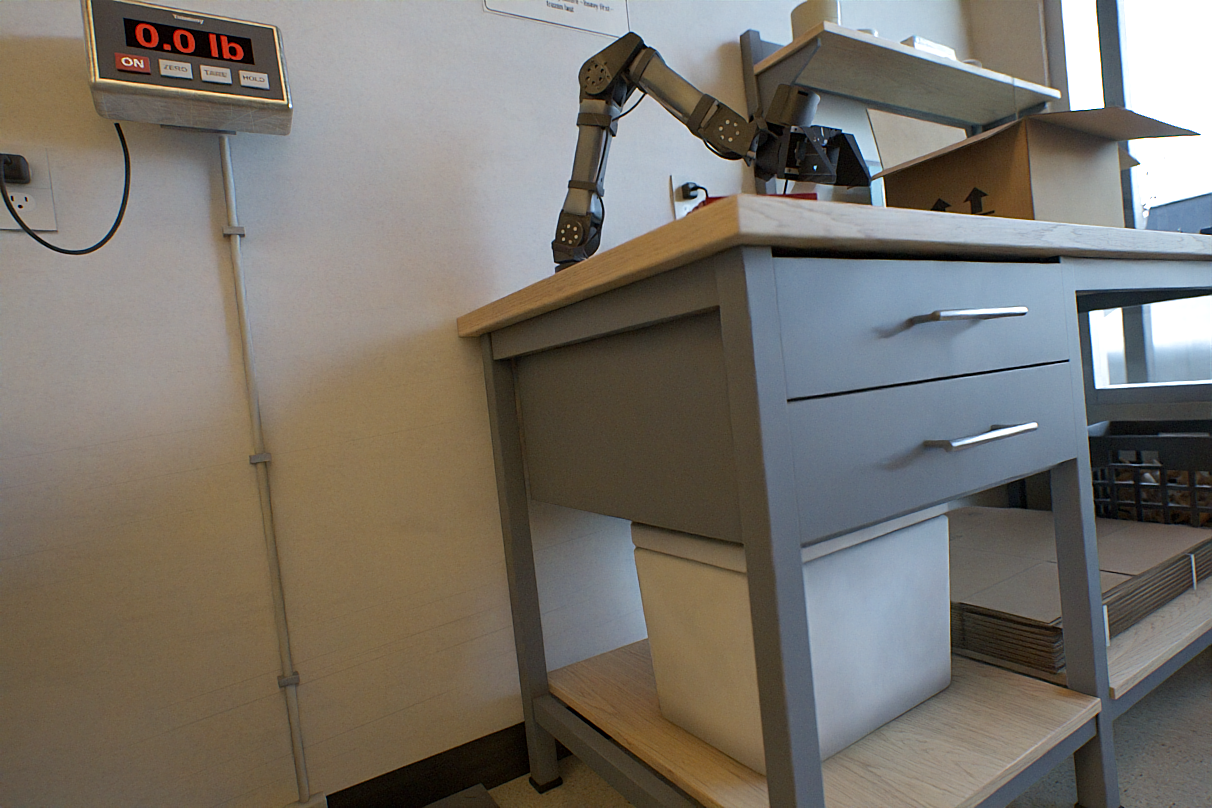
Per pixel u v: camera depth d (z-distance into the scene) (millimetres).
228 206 1004
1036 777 861
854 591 889
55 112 913
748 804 793
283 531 1045
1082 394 950
